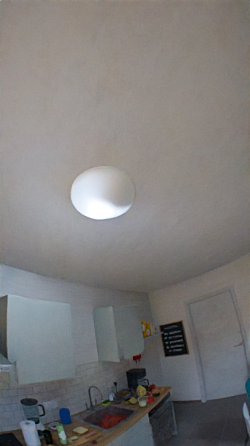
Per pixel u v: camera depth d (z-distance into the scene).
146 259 1.584
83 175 0.635
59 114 0.431
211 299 2.515
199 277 2.769
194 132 0.545
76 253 1.267
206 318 2.421
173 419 1.101
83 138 0.525
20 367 0.726
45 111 0.410
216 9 0.134
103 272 1.739
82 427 0.658
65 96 0.385
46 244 1.092
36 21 0.160
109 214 0.762
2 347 0.795
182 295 2.830
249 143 0.581
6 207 0.727
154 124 0.512
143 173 0.703
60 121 0.453
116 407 1.092
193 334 2.373
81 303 1.871
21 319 0.949
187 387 1.918
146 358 2.244
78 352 1.459
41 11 0.137
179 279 2.716
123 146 0.578
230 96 0.402
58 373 0.908
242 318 1.982
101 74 0.346
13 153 0.504
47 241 1.060
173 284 3.023
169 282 2.769
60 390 1.019
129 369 1.837
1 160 0.511
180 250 1.533
